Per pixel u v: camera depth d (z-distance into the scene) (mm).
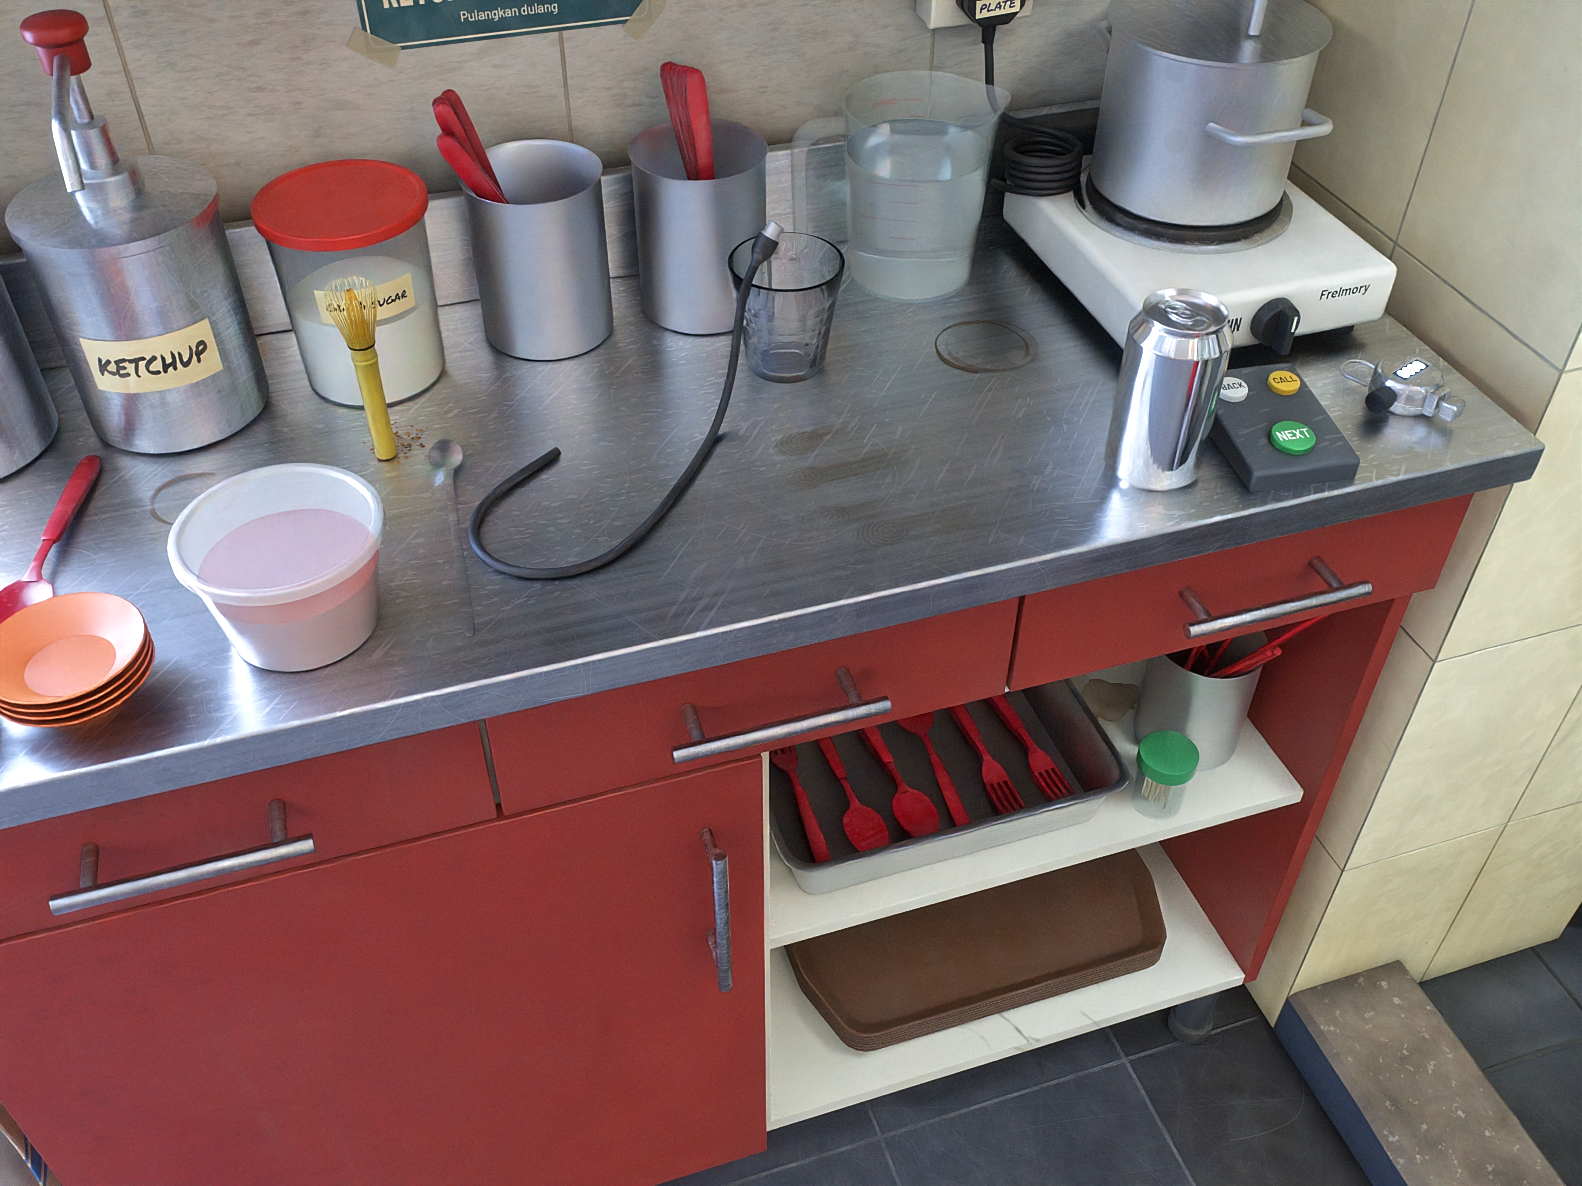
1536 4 1001
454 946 1053
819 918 1257
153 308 927
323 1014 1056
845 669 985
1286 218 1122
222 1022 1025
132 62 982
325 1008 1052
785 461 1000
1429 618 1246
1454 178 1109
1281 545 1052
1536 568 1206
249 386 1014
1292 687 1349
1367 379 1077
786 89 1146
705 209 1045
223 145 1037
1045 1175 1531
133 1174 1112
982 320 1136
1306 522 988
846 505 964
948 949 1537
